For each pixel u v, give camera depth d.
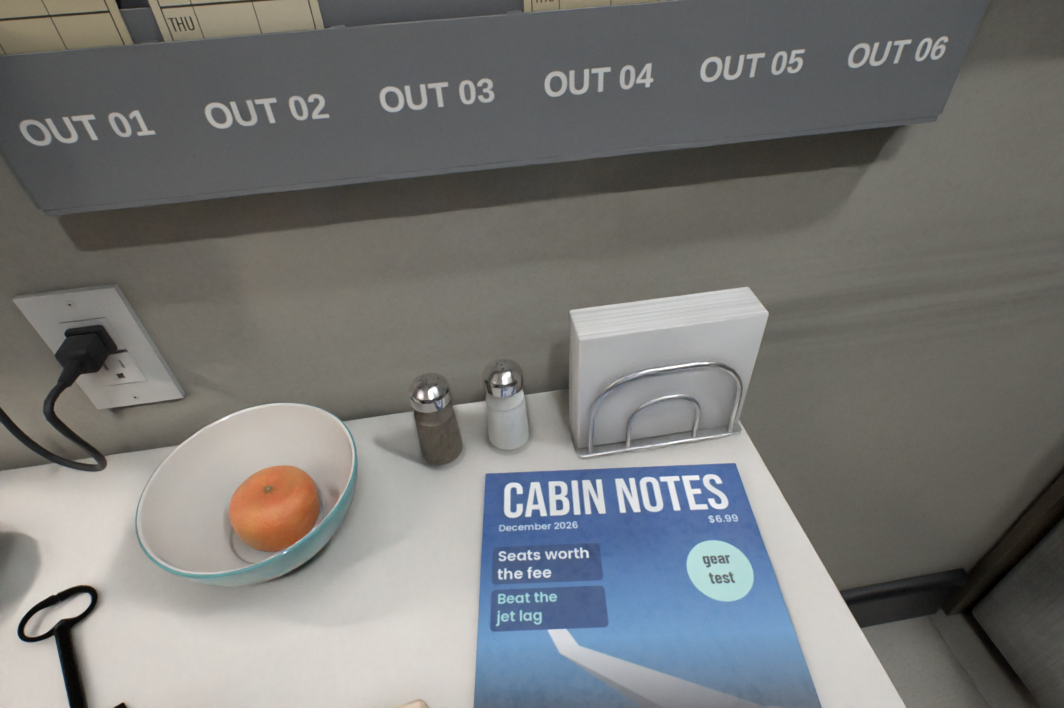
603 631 0.384
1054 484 0.864
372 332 0.494
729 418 0.507
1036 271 0.576
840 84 0.384
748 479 0.475
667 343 0.436
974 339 0.629
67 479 0.504
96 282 0.425
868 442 0.727
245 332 0.474
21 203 0.381
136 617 0.409
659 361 0.447
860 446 0.730
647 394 0.470
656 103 0.373
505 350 0.531
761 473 0.479
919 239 0.525
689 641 0.377
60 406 0.492
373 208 0.422
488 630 0.387
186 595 0.419
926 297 0.575
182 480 0.438
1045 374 0.693
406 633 0.393
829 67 0.376
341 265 0.448
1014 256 0.558
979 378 0.677
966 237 0.532
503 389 0.456
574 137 0.378
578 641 0.380
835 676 0.362
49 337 0.441
